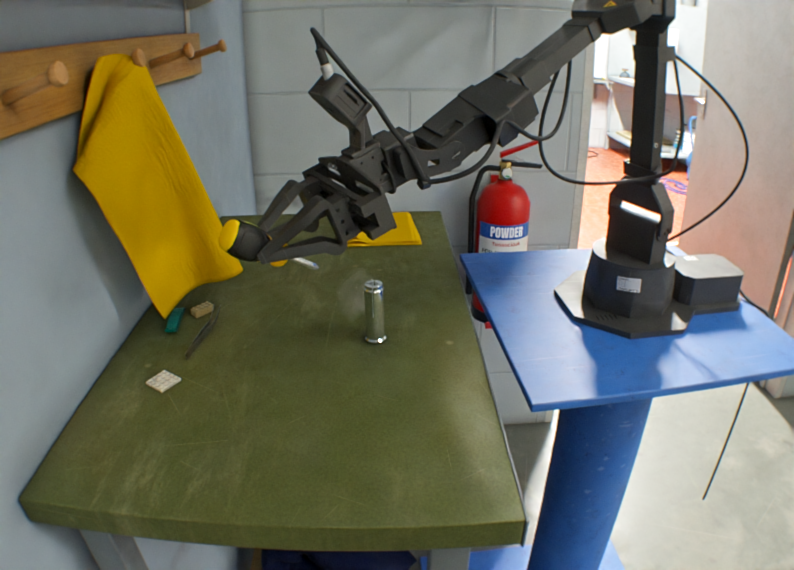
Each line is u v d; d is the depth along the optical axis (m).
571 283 0.846
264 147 1.504
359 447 0.544
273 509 0.465
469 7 1.369
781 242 1.875
